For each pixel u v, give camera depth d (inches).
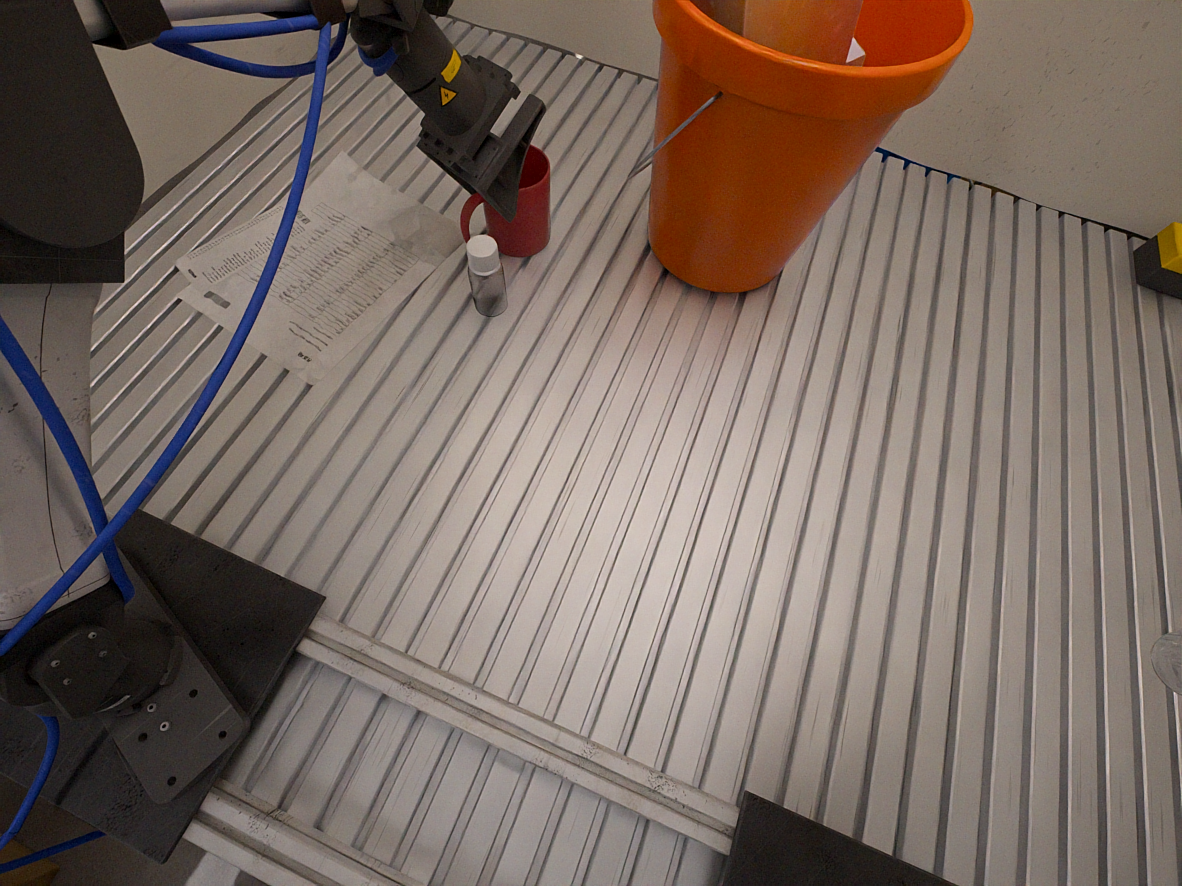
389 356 21.66
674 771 16.01
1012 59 23.85
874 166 28.92
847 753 16.51
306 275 23.14
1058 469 21.43
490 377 21.59
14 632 9.50
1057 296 25.62
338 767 15.49
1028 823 16.03
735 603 18.29
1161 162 24.92
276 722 15.88
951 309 24.78
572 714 16.50
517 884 14.59
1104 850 15.92
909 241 26.56
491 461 19.97
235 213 24.78
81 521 10.67
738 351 22.91
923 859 15.43
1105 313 25.36
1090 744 17.05
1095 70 23.15
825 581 19.16
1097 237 27.69
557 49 91.70
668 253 23.42
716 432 21.13
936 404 22.40
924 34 17.32
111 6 7.66
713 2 14.90
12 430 8.92
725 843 14.32
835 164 17.16
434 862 14.68
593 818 15.38
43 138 7.24
